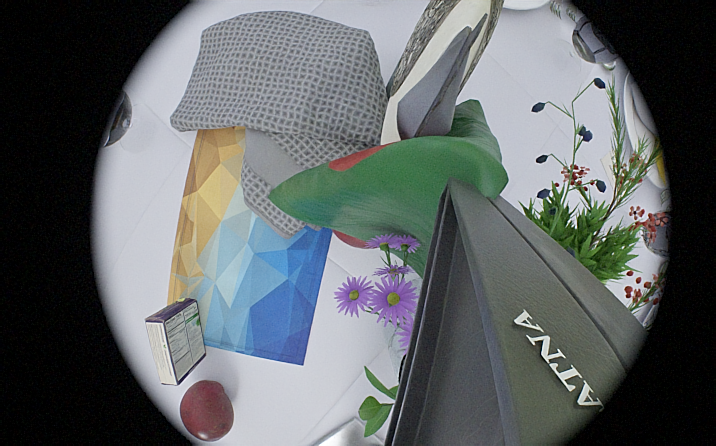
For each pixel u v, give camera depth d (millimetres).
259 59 277
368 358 354
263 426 339
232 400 331
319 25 291
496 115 358
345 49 278
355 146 312
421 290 57
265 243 324
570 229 190
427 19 156
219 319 322
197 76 292
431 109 108
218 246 317
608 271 153
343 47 278
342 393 352
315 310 340
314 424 349
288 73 277
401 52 334
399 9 330
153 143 298
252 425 337
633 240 149
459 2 126
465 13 118
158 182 302
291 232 315
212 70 282
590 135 125
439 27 134
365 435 189
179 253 310
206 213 312
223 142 310
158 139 299
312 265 334
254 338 329
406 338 139
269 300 329
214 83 282
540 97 366
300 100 275
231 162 313
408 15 332
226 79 281
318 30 289
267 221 313
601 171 390
